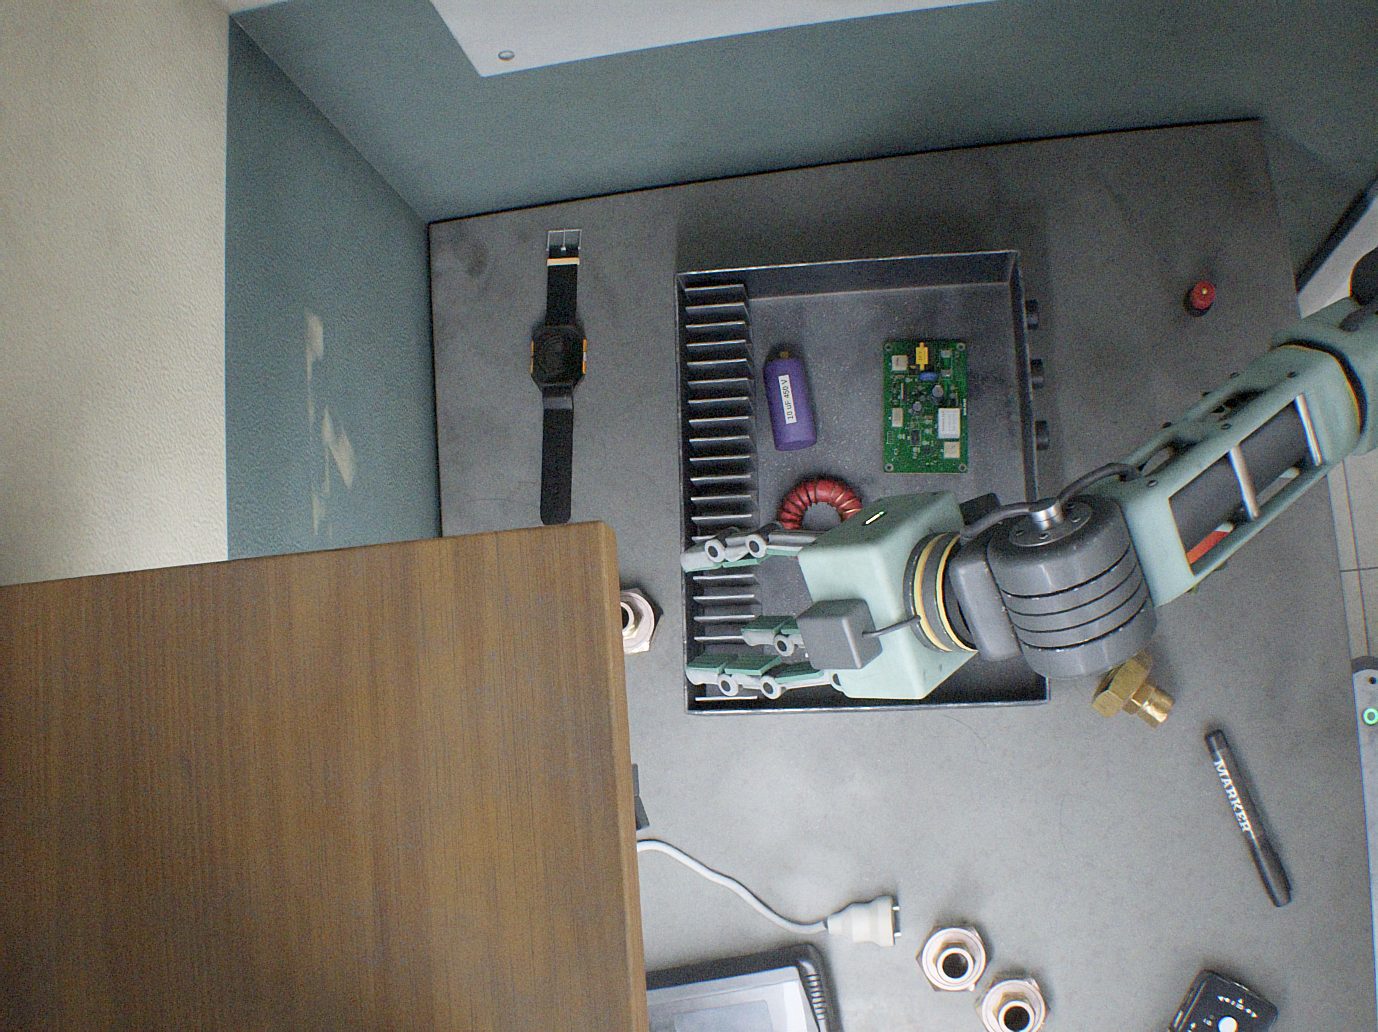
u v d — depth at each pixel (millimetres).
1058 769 939
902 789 963
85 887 443
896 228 1015
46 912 446
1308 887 886
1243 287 948
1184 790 916
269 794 432
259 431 775
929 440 983
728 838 988
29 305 558
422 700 423
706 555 825
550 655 416
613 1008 398
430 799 419
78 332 595
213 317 728
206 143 732
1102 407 963
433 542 429
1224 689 918
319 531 847
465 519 1066
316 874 425
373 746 425
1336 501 1689
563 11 608
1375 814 1396
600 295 1063
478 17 609
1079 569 607
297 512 817
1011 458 971
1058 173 991
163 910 435
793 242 1032
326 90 875
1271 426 668
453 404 1080
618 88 904
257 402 775
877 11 619
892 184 1020
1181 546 635
